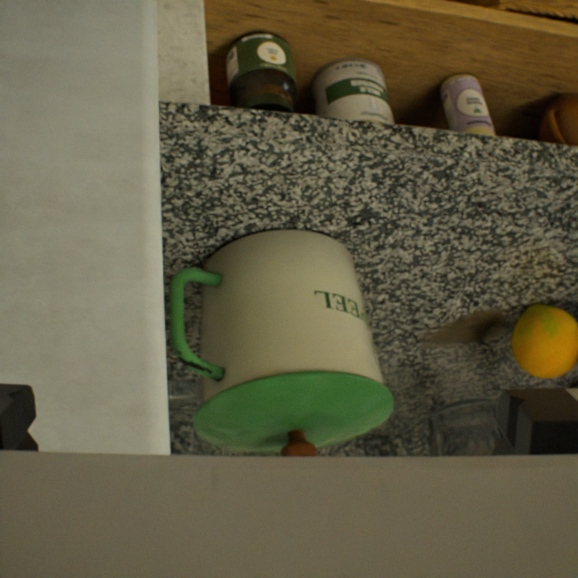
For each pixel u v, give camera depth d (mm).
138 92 436
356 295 726
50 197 388
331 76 913
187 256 746
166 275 768
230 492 69
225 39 878
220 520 64
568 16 1056
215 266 731
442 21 887
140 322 367
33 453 77
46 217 382
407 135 667
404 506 67
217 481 71
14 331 349
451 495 69
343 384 654
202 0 766
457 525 64
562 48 937
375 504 67
